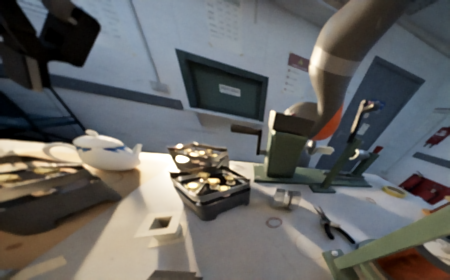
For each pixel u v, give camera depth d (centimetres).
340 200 41.8
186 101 154.4
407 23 136.5
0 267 14.1
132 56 121.6
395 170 253.9
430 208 50.6
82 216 20.6
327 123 48.1
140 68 128.1
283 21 122.3
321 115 45.7
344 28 26.6
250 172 46.3
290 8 115.2
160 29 113.2
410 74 175.7
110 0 99.3
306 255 22.7
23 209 15.5
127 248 18.1
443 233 9.9
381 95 191.1
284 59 142.3
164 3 104.4
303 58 144.5
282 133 32.4
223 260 19.3
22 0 93.3
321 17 117.2
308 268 20.8
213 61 132.7
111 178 29.4
